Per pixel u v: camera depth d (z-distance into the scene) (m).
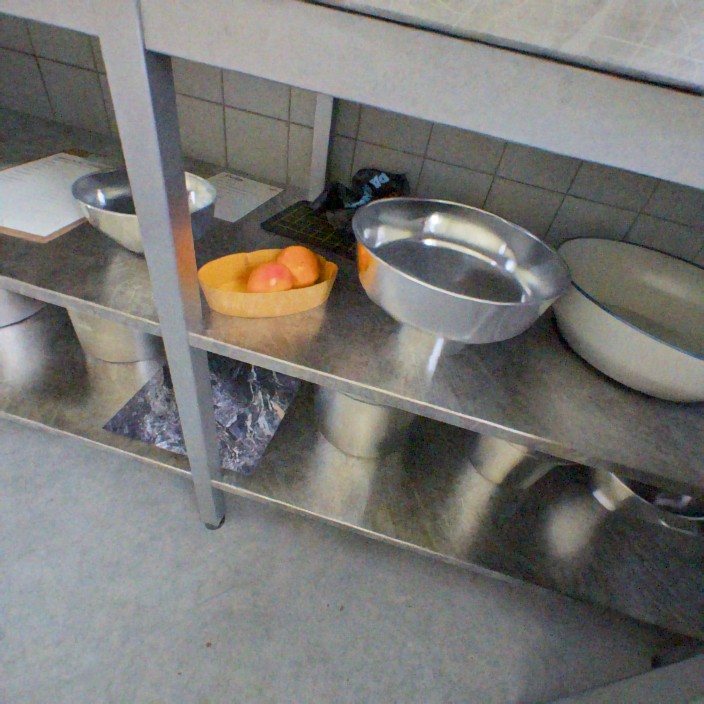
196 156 0.935
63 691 0.598
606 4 0.194
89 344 0.816
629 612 0.643
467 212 0.567
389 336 0.530
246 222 0.708
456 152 0.803
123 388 0.796
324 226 0.747
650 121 0.249
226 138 0.893
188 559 0.763
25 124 0.875
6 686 0.592
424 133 0.795
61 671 0.614
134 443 0.710
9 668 0.607
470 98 0.263
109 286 0.503
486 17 0.207
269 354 0.462
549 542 0.710
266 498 0.679
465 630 0.757
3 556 0.713
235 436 0.757
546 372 0.532
